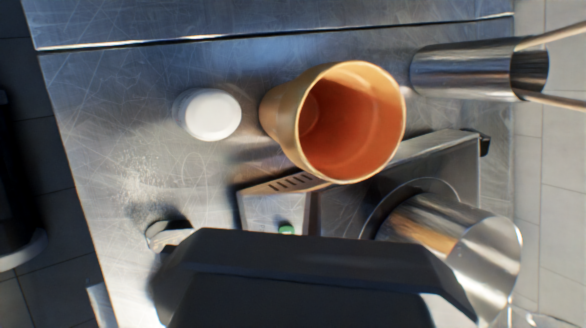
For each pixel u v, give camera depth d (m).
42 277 1.099
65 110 0.312
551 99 0.399
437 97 0.525
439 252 0.351
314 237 0.131
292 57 0.423
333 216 0.388
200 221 0.390
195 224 0.387
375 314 0.099
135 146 0.346
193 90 0.338
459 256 0.488
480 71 0.423
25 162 1.040
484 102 0.612
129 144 0.343
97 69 0.321
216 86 0.380
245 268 0.115
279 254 0.122
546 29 0.518
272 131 0.358
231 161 0.399
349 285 0.109
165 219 0.370
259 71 0.403
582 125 0.506
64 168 1.093
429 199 0.430
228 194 0.403
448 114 0.588
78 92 0.315
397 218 0.415
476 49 0.436
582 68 0.490
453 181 0.493
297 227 0.379
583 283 0.554
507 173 0.604
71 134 0.317
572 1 0.483
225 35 0.378
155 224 0.362
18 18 0.990
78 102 0.316
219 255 0.121
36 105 1.037
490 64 0.412
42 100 1.043
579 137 0.513
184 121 0.312
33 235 1.012
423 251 0.122
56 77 0.306
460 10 0.571
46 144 1.062
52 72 0.304
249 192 0.383
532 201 0.595
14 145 1.022
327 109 0.426
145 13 0.335
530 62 0.457
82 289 1.162
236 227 0.413
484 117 0.618
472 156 0.509
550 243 0.585
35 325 1.106
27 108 1.027
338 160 0.361
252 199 0.374
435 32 0.546
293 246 0.126
